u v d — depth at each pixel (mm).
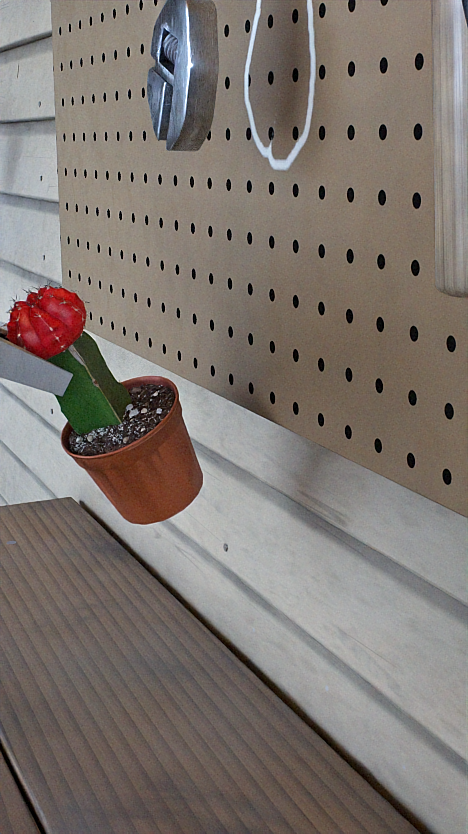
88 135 809
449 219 331
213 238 624
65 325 544
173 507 592
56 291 551
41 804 554
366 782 571
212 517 751
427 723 526
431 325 440
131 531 914
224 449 713
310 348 533
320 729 632
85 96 806
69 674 690
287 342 555
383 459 483
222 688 671
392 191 455
